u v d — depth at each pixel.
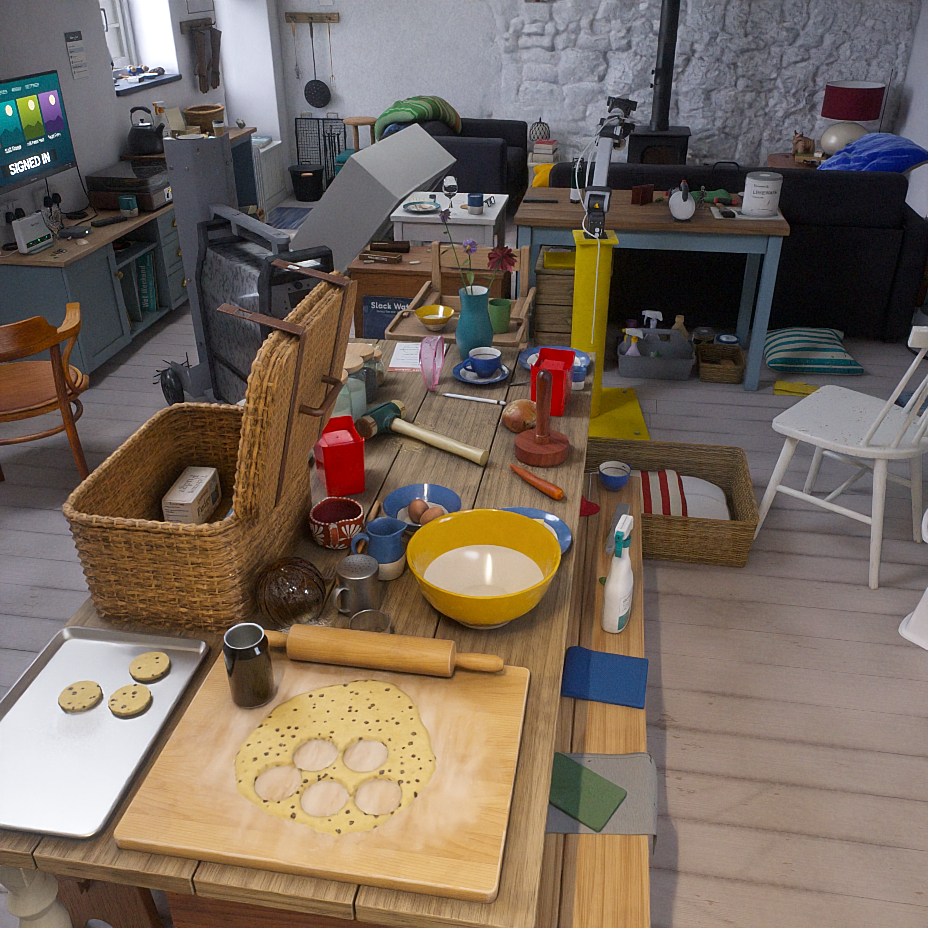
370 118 7.021
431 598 1.468
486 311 2.479
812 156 6.387
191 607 1.501
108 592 1.521
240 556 1.480
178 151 3.435
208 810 1.184
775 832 2.057
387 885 1.102
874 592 2.827
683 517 2.864
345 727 1.299
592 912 1.402
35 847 1.165
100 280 4.149
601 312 3.636
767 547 3.044
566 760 1.644
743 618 2.719
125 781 1.231
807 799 2.136
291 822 1.167
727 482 3.334
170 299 4.810
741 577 2.898
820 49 6.436
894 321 4.520
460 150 6.200
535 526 1.593
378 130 6.614
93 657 1.473
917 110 6.103
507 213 6.987
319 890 1.106
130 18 5.433
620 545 1.867
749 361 4.064
